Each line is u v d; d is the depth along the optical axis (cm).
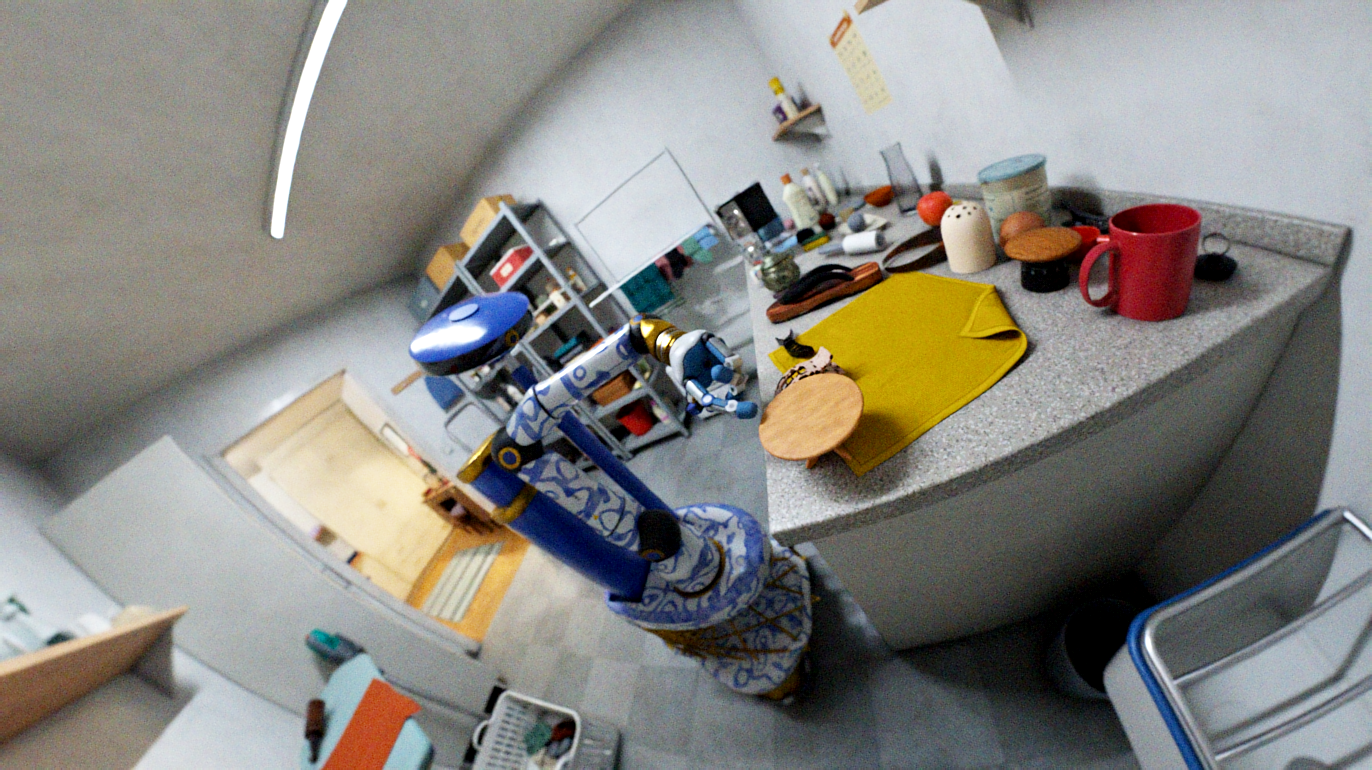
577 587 159.6
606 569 66.4
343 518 249.1
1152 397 14.0
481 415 240.5
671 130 151.0
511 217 150.9
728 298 204.2
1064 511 25.2
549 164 167.9
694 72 131.4
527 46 103.8
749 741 63.5
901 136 72.2
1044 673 37.9
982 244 35.7
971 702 43.8
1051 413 19.0
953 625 50.2
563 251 200.3
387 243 161.8
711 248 187.3
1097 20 13.0
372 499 286.2
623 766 69.7
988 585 37.3
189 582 39.1
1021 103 31.1
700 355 40.6
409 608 133.2
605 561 66.8
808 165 151.2
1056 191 33.4
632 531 55.5
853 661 68.6
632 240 190.9
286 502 224.3
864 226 81.7
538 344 247.5
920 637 55.7
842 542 31.8
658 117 147.5
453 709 86.7
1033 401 20.9
